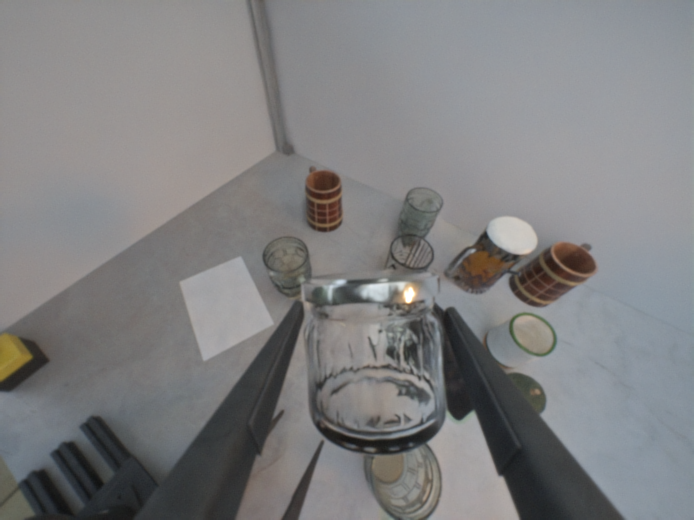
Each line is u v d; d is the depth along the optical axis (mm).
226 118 661
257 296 551
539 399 414
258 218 685
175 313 521
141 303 530
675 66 322
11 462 375
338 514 359
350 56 544
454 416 434
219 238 639
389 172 700
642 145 388
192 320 513
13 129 379
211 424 71
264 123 773
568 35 355
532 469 61
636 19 314
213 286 560
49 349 470
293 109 737
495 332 477
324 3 501
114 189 528
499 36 395
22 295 484
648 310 557
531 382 427
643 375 488
